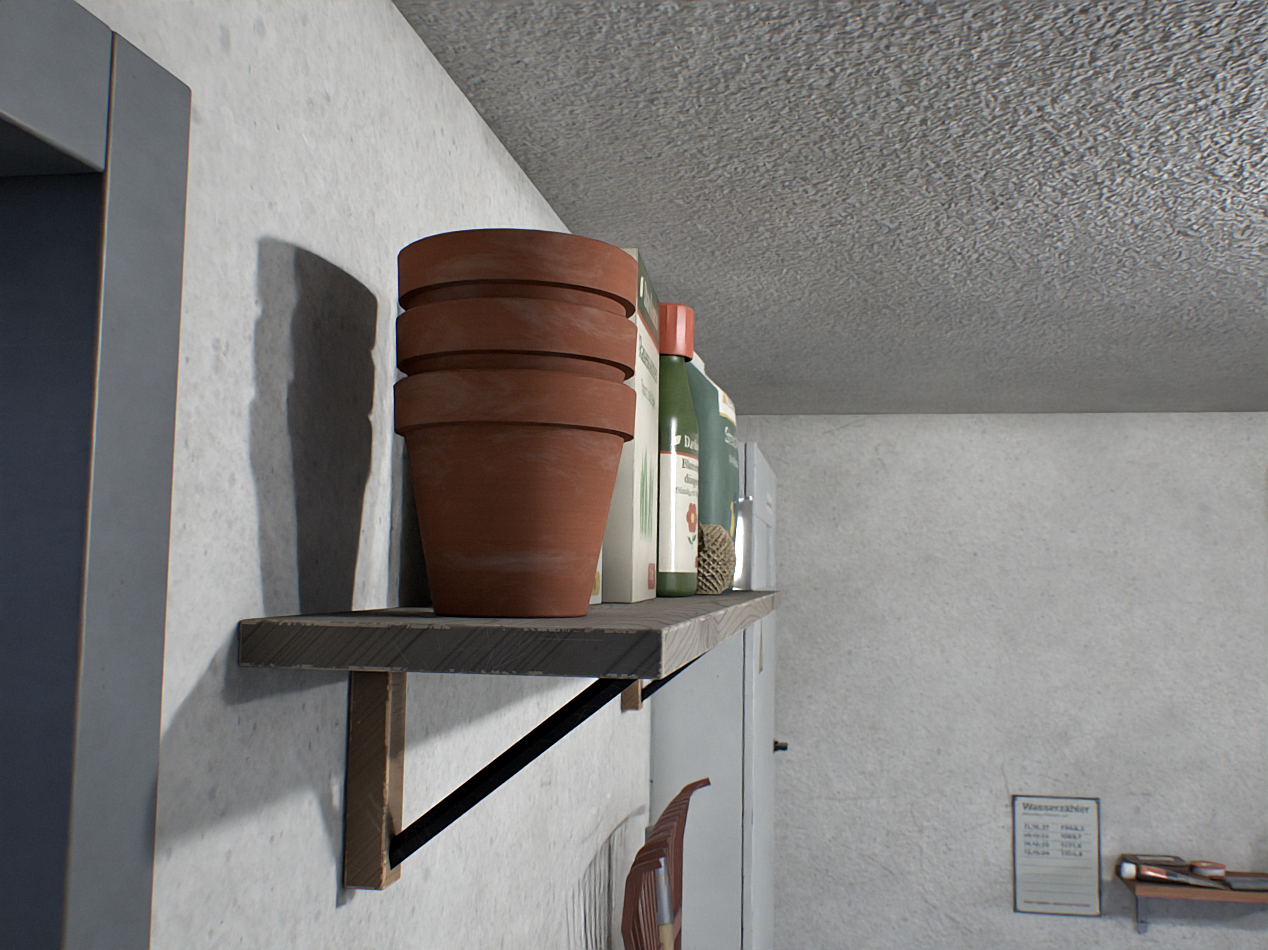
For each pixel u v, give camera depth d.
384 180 0.659
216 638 0.480
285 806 0.541
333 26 0.592
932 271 1.248
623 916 1.095
